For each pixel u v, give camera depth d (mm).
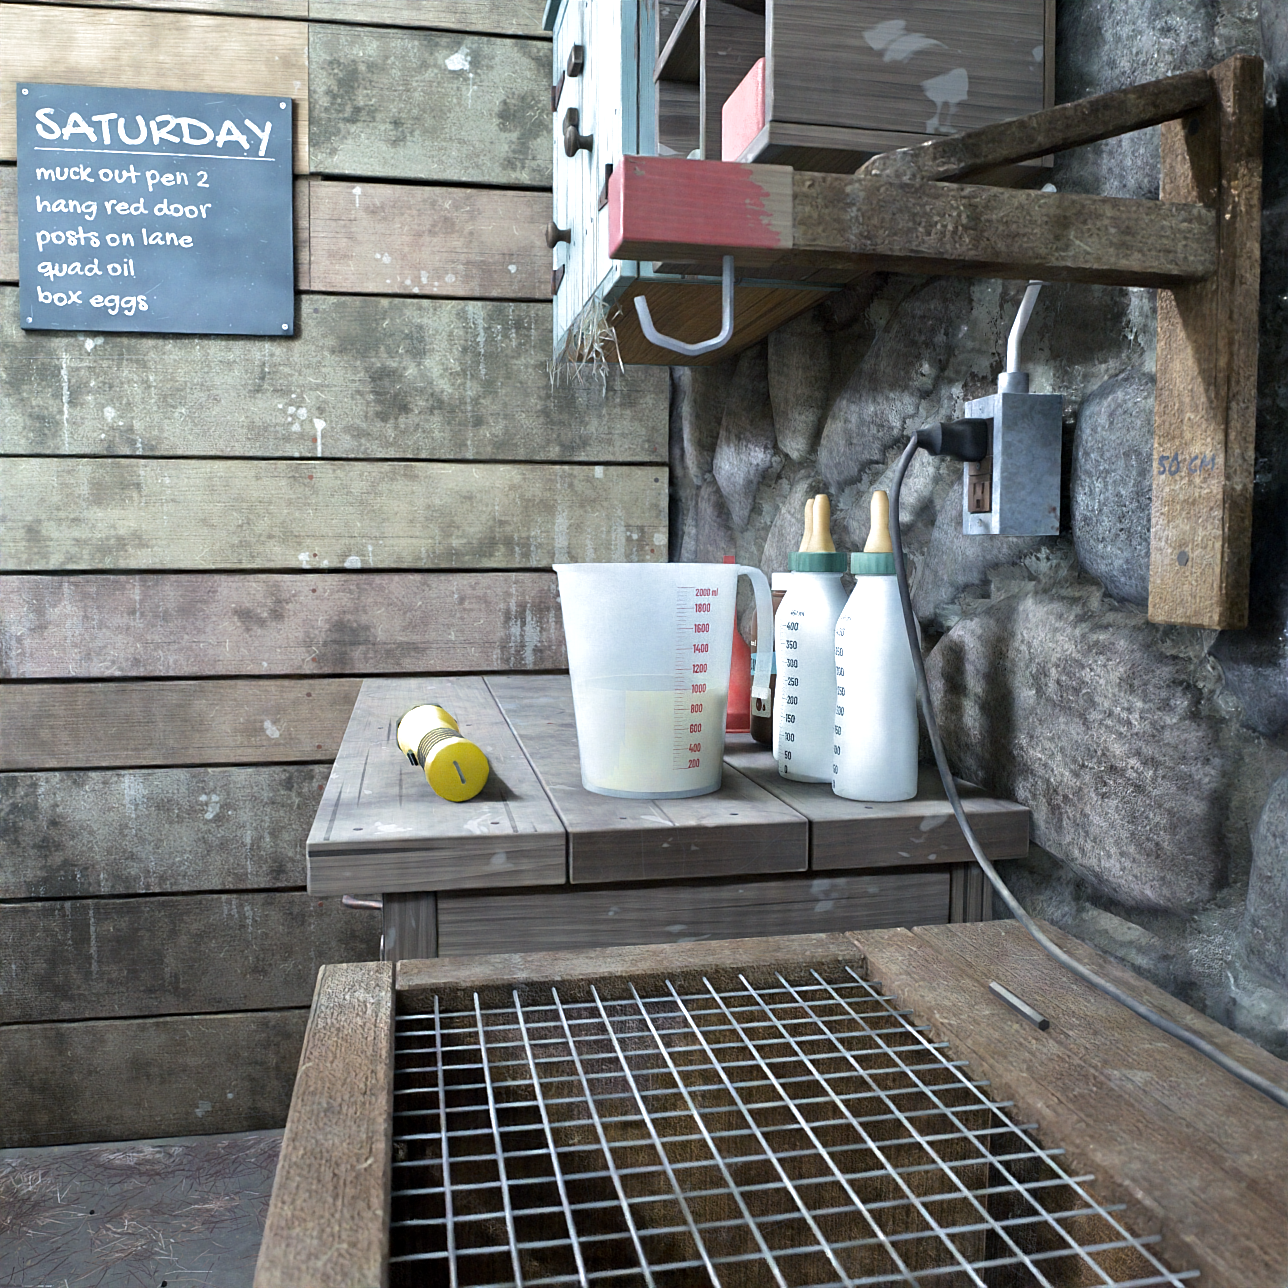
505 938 854
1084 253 633
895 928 846
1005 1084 606
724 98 988
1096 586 861
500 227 2049
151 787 2008
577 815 868
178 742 2010
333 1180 502
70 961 2004
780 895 894
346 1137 540
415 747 998
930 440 849
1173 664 754
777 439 1544
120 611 1974
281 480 2008
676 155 1175
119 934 2017
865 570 914
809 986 819
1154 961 770
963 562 1027
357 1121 556
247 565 2008
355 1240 458
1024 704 908
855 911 908
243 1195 1883
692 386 1988
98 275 1909
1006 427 837
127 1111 2041
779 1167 530
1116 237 636
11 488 1922
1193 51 711
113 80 1902
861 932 838
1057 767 863
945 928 846
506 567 2098
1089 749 819
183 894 2130
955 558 1043
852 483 1315
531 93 2040
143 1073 2041
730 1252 824
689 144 1177
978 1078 636
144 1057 2040
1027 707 904
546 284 2073
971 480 878
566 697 1554
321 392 2012
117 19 1895
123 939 2019
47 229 1887
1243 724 698
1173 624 696
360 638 2057
